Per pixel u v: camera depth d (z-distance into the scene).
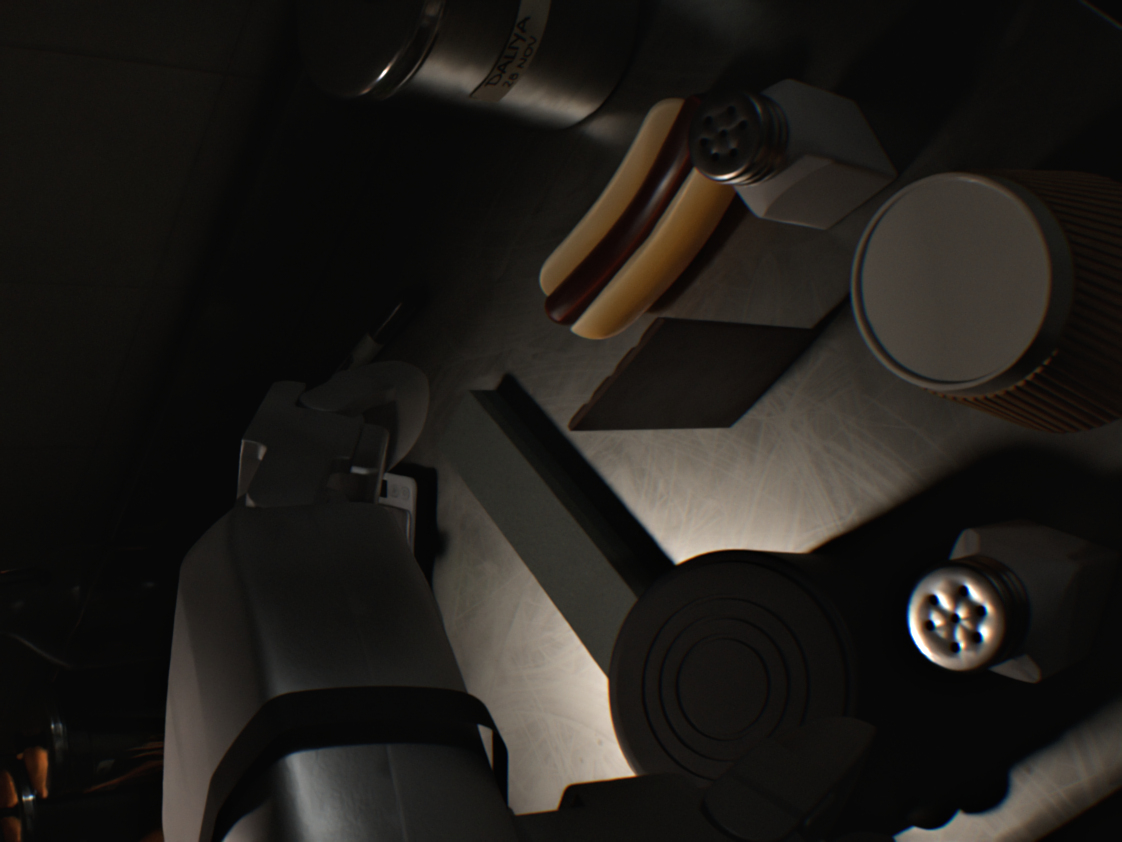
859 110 0.391
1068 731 0.303
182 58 0.683
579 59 0.509
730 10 0.456
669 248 0.466
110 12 0.644
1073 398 0.274
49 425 0.928
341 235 0.808
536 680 0.598
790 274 0.434
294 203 0.769
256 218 0.770
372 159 0.755
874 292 0.301
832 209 0.395
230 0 0.658
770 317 0.446
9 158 0.708
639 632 0.394
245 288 0.823
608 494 0.547
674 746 0.366
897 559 0.382
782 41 0.429
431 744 0.122
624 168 0.484
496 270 0.635
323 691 0.122
